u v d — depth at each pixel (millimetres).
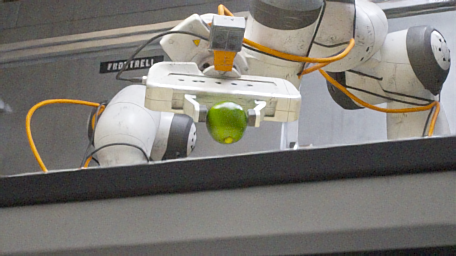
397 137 2064
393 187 863
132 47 2629
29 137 2140
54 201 957
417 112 2053
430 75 1991
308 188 887
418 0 2400
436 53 1986
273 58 1679
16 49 2719
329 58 1716
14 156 3405
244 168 902
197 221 906
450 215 838
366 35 1899
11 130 3451
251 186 904
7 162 3403
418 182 858
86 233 936
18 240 955
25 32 3663
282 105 1544
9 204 970
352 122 3147
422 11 2416
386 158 864
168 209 920
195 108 1489
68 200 954
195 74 1576
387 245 880
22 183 967
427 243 872
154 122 2261
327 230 866
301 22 1662
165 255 932
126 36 2629
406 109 2005
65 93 3504
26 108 3526
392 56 2001
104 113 2242
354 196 871
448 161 847
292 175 885
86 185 944
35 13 3685
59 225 948
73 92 3496
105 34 2640
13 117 3471
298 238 881
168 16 3509
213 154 3190
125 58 3490
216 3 3473
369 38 1910
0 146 3438
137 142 2200
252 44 1659
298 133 3185
